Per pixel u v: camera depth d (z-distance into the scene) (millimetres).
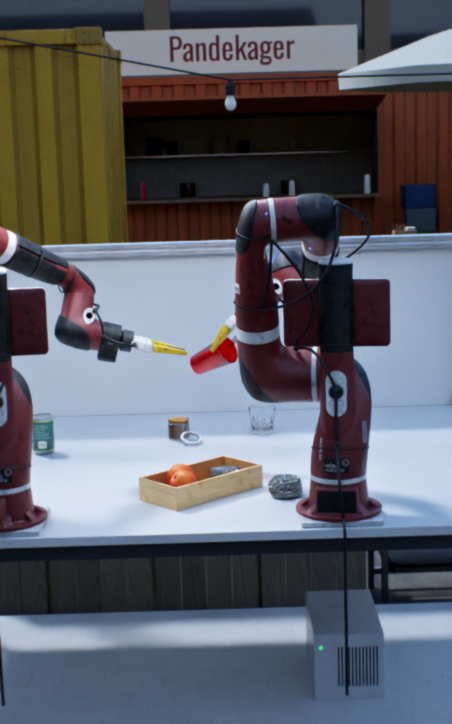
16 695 3652
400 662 3800
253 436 3841
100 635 4076
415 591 5015
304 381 2997
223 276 4123
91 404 4194
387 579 4654
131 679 3737
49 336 4153
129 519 3040
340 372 2925
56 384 4181
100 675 3771
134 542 2923
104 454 3676
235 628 4100
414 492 3195
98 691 3662
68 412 4198
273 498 3179
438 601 4676
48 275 3328
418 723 3405
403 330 4158
